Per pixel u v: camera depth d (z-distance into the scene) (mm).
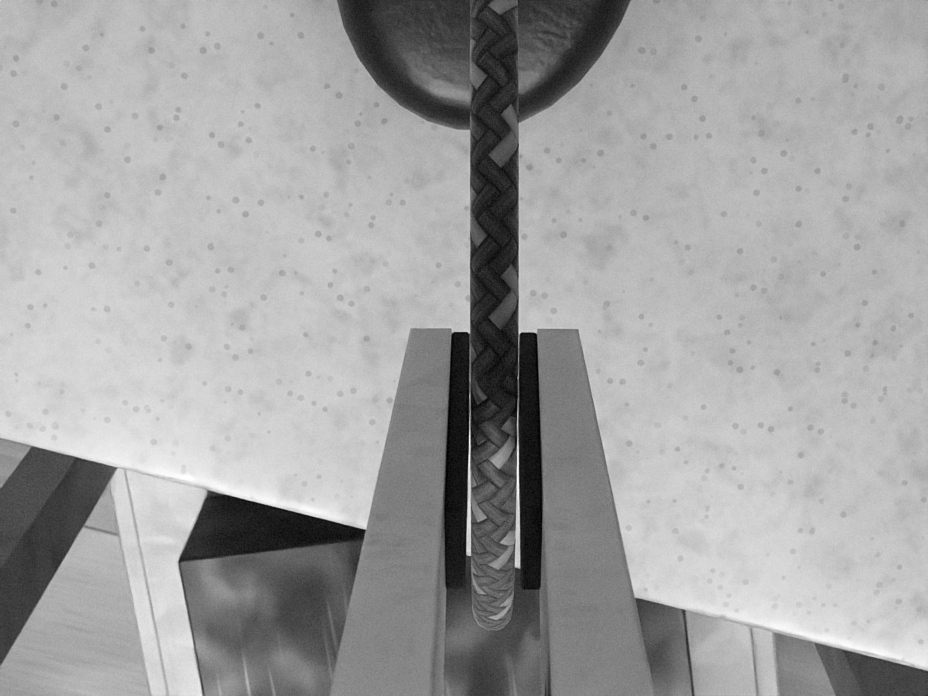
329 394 356
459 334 201
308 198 345
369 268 349
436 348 198
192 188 345
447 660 1002
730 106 340
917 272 349
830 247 347
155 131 342
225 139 342
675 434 357
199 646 1000
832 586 366
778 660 1350
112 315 352
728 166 343
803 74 339
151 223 347
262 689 1007
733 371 354
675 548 364
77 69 339
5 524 836
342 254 348
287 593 991
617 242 347
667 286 350
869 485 360
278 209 346
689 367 354
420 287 350
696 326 352
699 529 363
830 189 344
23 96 340
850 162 343
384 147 343
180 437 358
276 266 349
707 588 366
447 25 317
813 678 1353
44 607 1340
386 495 172
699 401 356
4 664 1353
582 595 158
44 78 339
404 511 169
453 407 189
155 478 1081
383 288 350
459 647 1000
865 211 346
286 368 354
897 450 358
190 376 355
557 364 194
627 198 345
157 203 346
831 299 350
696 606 367
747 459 359
